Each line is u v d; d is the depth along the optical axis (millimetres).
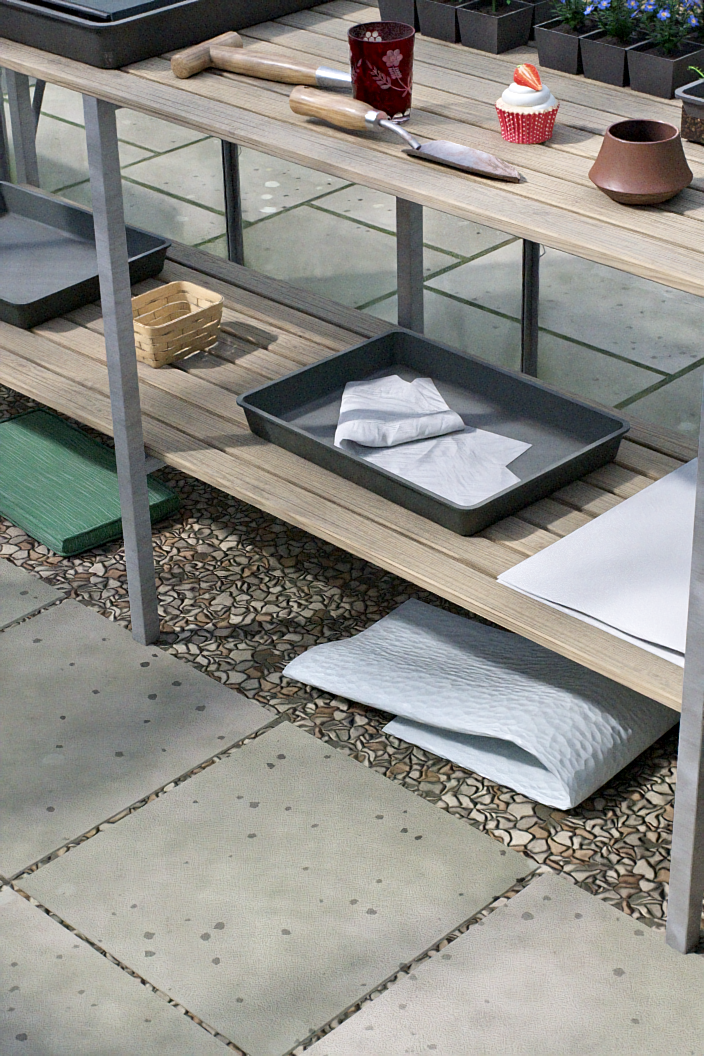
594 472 2623
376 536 2500
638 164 2030
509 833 2475
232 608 2925
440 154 2196
